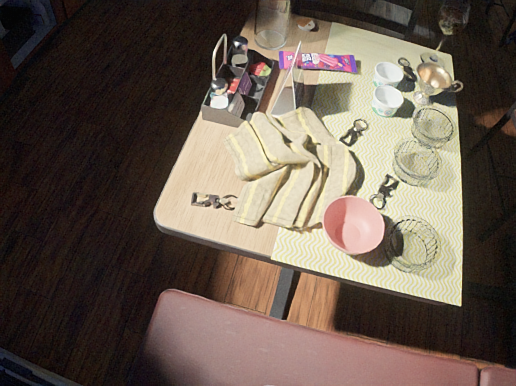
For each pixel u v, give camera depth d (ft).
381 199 2.603
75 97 6.229
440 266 2.394
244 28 3.544
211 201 2.517
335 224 2.472
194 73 6.657
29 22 6.262
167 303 3.079
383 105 2.920
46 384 2.824
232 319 3.050
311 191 2.542
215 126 2.884
